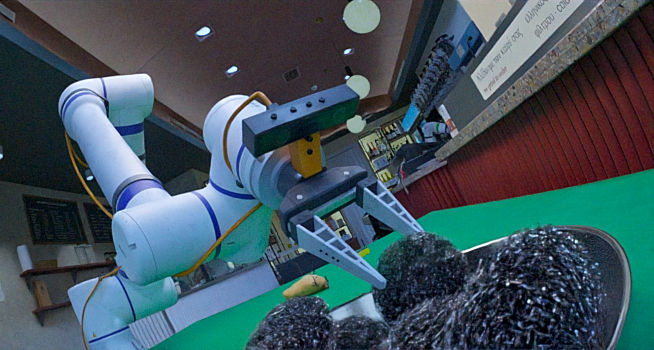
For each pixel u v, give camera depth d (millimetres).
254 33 3960
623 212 275
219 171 466
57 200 3122
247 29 3808
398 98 6765
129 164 490
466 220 857
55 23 1873
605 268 141
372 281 299
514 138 850
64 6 1831
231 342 699
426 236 309
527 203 626
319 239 322
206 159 4972
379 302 312
